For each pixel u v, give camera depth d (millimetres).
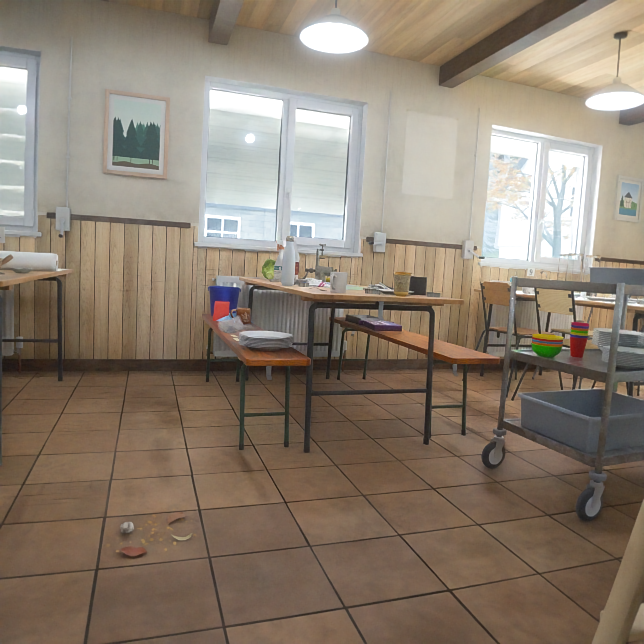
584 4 2888
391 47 4047
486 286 4014
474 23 3553
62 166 3557
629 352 2043
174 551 1516
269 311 4048
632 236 5259
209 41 3744
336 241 4331
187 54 3726
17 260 2841
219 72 3812
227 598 1317
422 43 3935
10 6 3338
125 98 3620
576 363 2044
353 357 4423
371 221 4330
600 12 3260
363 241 4331
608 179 5075
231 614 1256
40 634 1136
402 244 4440
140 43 3619
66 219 3559
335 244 4331
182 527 1658
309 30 2909
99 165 3632
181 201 3836
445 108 4424
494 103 4570
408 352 4585
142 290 3823
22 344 3548
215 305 3545
